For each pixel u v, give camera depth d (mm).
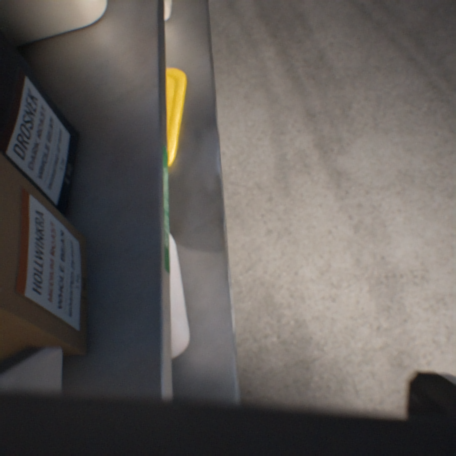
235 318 1036
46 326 453
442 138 1122
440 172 1086
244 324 1027
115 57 722
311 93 1257
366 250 1042
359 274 1022
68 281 507
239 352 1003
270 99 1277
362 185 1112
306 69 1296
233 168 1206
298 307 1019
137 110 666
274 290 1046
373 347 953
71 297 508
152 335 519
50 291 467
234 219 1142
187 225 1020
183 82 1184
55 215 519
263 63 1337
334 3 1381
